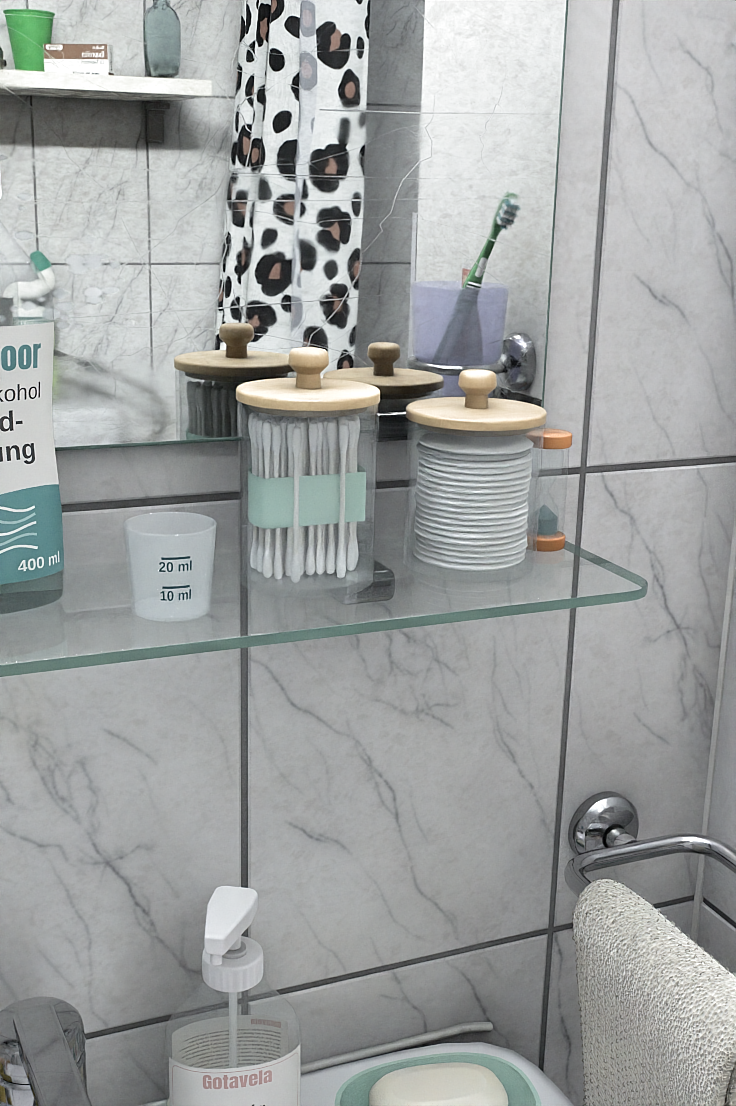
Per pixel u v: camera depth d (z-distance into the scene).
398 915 0.787
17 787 0.670
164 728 0.694
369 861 0.768
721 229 0.750
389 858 0.773
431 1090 0.726
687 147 0.727
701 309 0.759
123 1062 0.738
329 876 0.760
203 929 0.736
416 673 0.747
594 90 0.696
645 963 0.674
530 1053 0.859
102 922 0.709
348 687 0.732
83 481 0.642
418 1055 0.803
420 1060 0.769
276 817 0.735
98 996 0.720
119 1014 0.728
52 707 0.666
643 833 0.847
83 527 0.648
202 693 0.697
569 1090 0.882
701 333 0.764
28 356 0.544
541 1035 0.860
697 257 0.749
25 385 0.546
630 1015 0.683
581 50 0.687
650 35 0.700
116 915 0.712
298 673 0.717
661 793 0.844
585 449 0.755
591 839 0.813
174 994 0.739
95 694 0.674
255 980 0.668
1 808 0.669
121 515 0.654
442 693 0.758
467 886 0.802
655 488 0.780
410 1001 0.808
